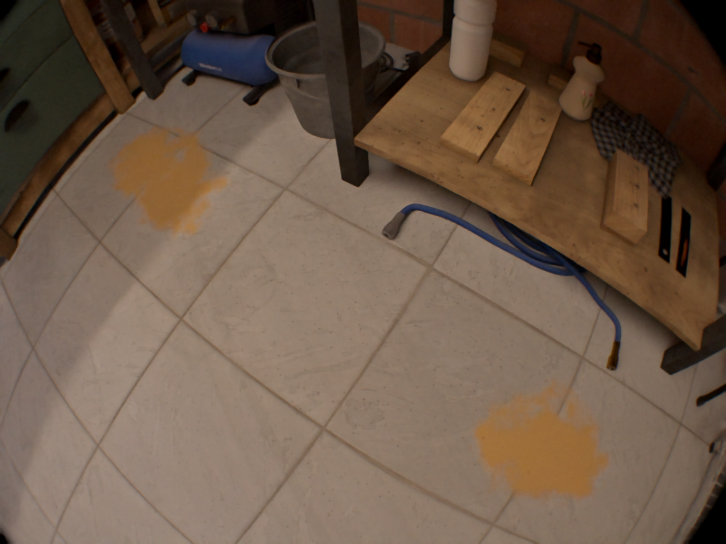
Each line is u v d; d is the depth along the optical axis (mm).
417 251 671
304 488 528
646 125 568
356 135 611
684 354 456
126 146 861
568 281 625
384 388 584
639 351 555
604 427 512
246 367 612
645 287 464
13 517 455
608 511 444
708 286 446
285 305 651
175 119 880
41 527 465
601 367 556
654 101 555
